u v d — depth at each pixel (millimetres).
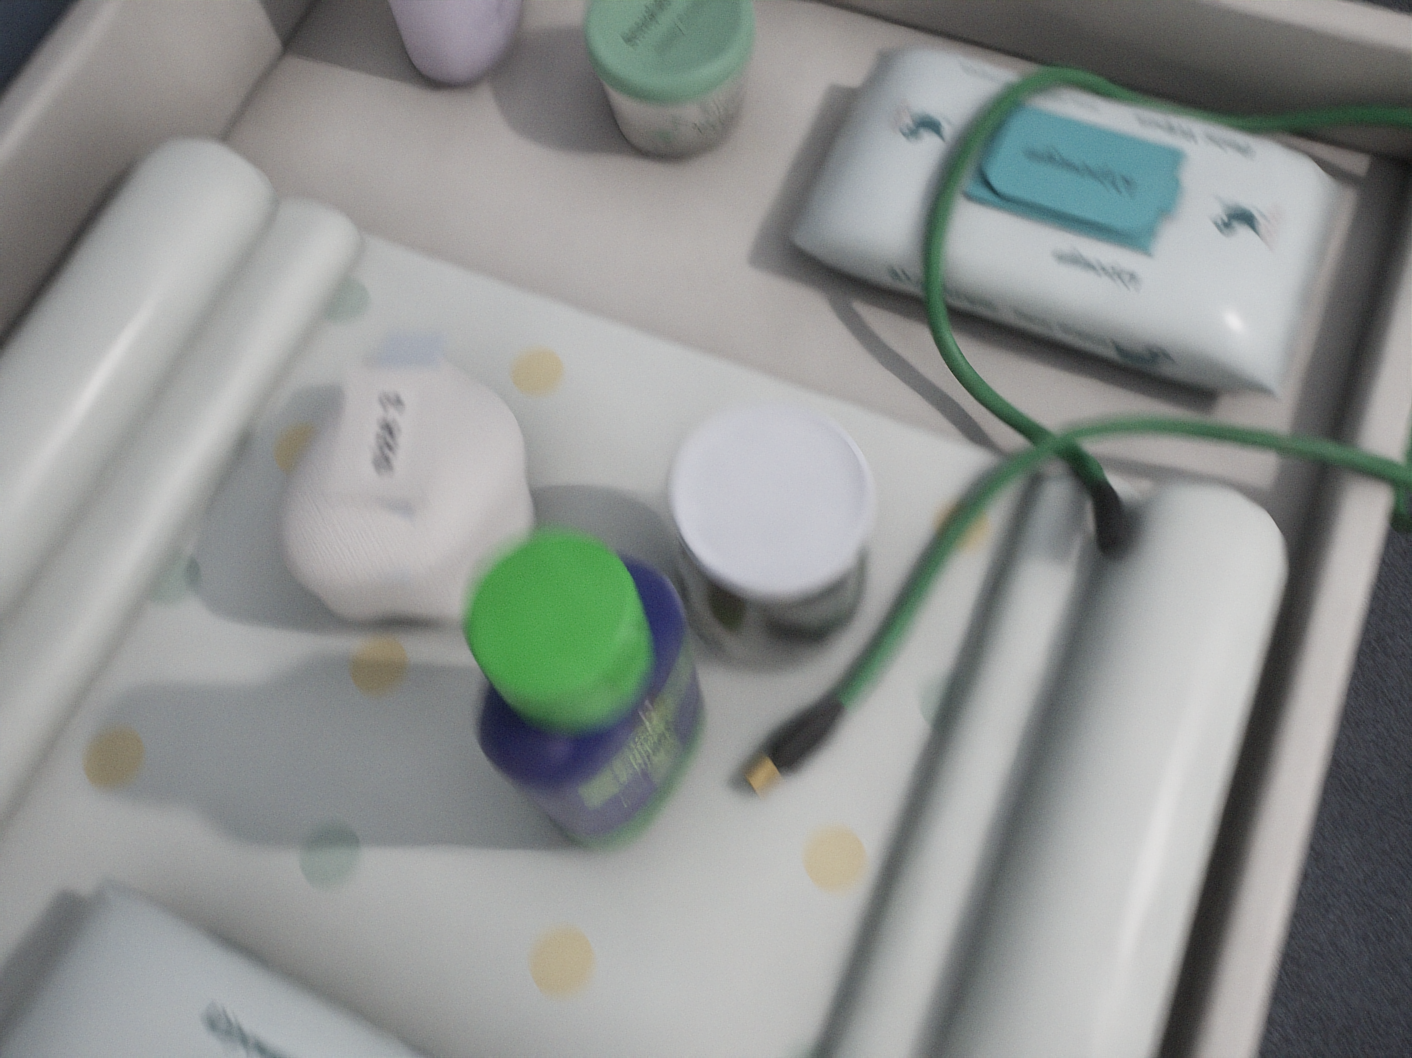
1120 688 392
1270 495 483
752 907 413
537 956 411
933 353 514
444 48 549
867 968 394
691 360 493
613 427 483
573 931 413
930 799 412
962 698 426
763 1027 399
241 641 457
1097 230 474
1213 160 486
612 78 509
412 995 408
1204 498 415
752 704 439
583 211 549
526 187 555
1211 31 514
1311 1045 1200
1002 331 516
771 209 544
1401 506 534
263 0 564
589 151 561
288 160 567
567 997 406
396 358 430
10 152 465
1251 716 451
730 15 515
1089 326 480
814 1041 397
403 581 409
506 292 509
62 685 443
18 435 444
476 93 576
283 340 493
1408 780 1288
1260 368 467
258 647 456
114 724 448
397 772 436
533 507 454
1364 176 536
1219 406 498
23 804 438
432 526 406
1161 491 424
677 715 361
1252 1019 387
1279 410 496
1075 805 379
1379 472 444
